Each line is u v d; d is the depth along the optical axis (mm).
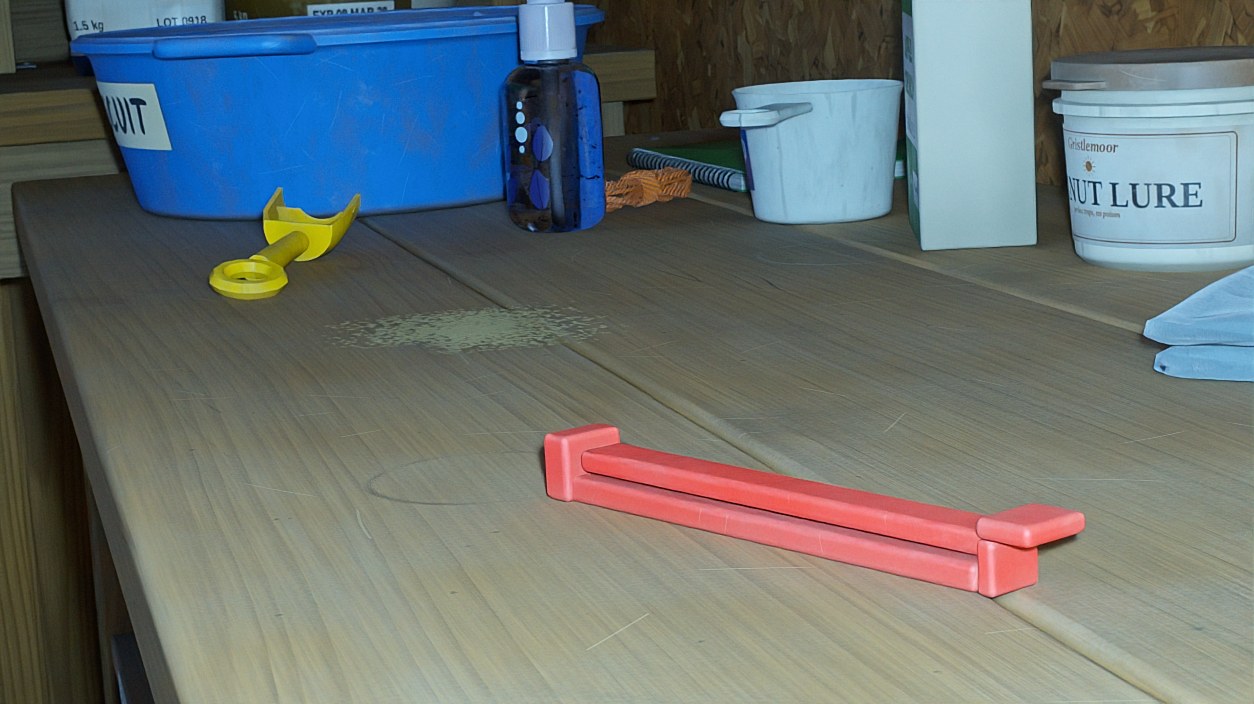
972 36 1084
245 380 863
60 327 1025
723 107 1929
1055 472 654
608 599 553
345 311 1015
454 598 561
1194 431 695
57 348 1063
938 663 492
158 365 905
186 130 1365
